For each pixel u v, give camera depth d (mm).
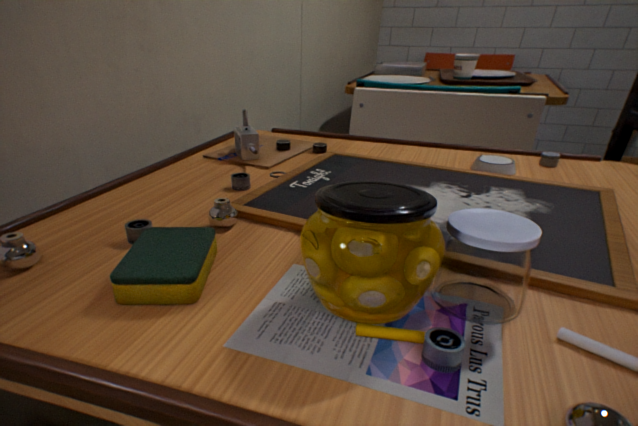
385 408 269
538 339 331
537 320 352
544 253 436
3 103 556
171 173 661
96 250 440
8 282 387
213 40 951
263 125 1263
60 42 614
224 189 603
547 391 286
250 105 1164
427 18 2335
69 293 372
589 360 314
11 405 658
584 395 285
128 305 358
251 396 275
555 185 618
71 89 642
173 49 833
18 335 325
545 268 409
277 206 530
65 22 616
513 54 2253
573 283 383
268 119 1287
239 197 550
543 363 309
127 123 756
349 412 266
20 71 569
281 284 388
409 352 313
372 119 1136
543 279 389
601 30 2145
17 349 299
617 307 372
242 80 1100
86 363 299
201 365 298
